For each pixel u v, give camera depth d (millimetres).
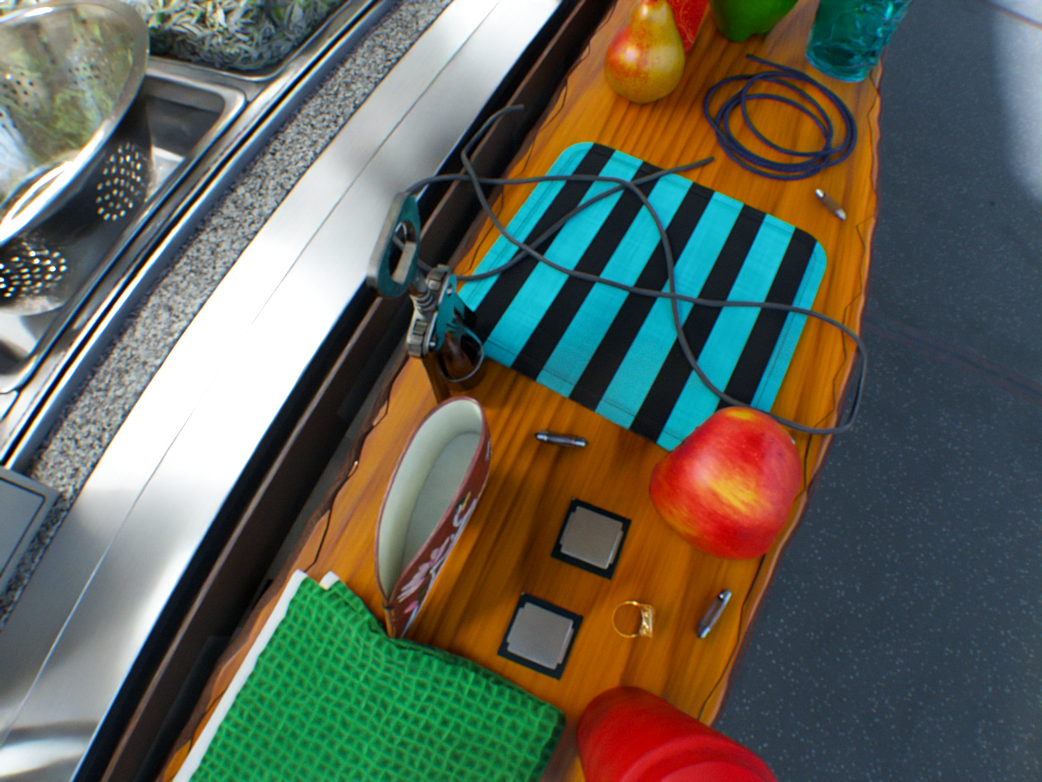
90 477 337
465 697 286
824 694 1075
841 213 413
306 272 391
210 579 310
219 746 279
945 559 1169
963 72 1841
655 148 453
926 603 1133
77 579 310
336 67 481
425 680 288
